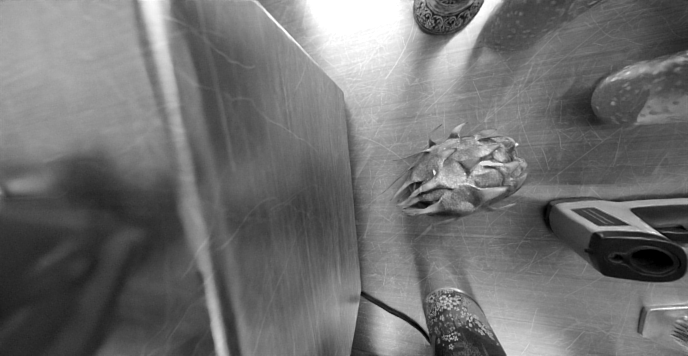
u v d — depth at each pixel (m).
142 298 0.065
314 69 0.143
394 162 0.260
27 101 0.065
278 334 0.081
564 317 0.234
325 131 0.161
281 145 0.092
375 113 0.256
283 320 0.085
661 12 0.172
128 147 0.054
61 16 0.053
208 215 0.054
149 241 0.059
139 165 0.054
